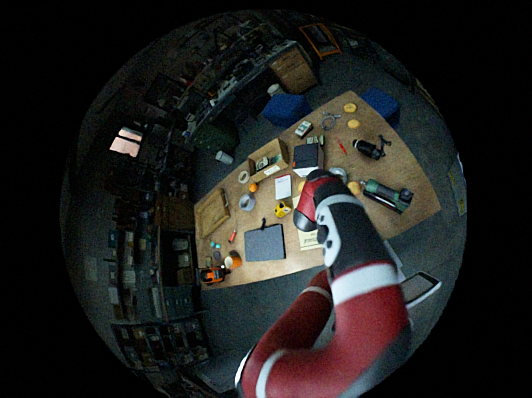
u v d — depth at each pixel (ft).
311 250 2.406
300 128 2.833
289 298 5.073
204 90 10.365
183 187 10.880
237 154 8.526
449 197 2.189
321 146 2.600
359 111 2.179
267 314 5.464
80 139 2.899
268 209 3.105
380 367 0.172
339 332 0.389
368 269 0.437
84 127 2.720
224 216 3.681
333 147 2.449
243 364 0.483
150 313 6.263
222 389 2.995
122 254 6.455
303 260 2.456
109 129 7.136
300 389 0.259
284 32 6.401
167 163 9.552
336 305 0.480
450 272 1.721
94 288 3.977
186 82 5.433
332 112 2.536
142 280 6.721
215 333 7.127
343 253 0.537
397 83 3.196
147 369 3.244
